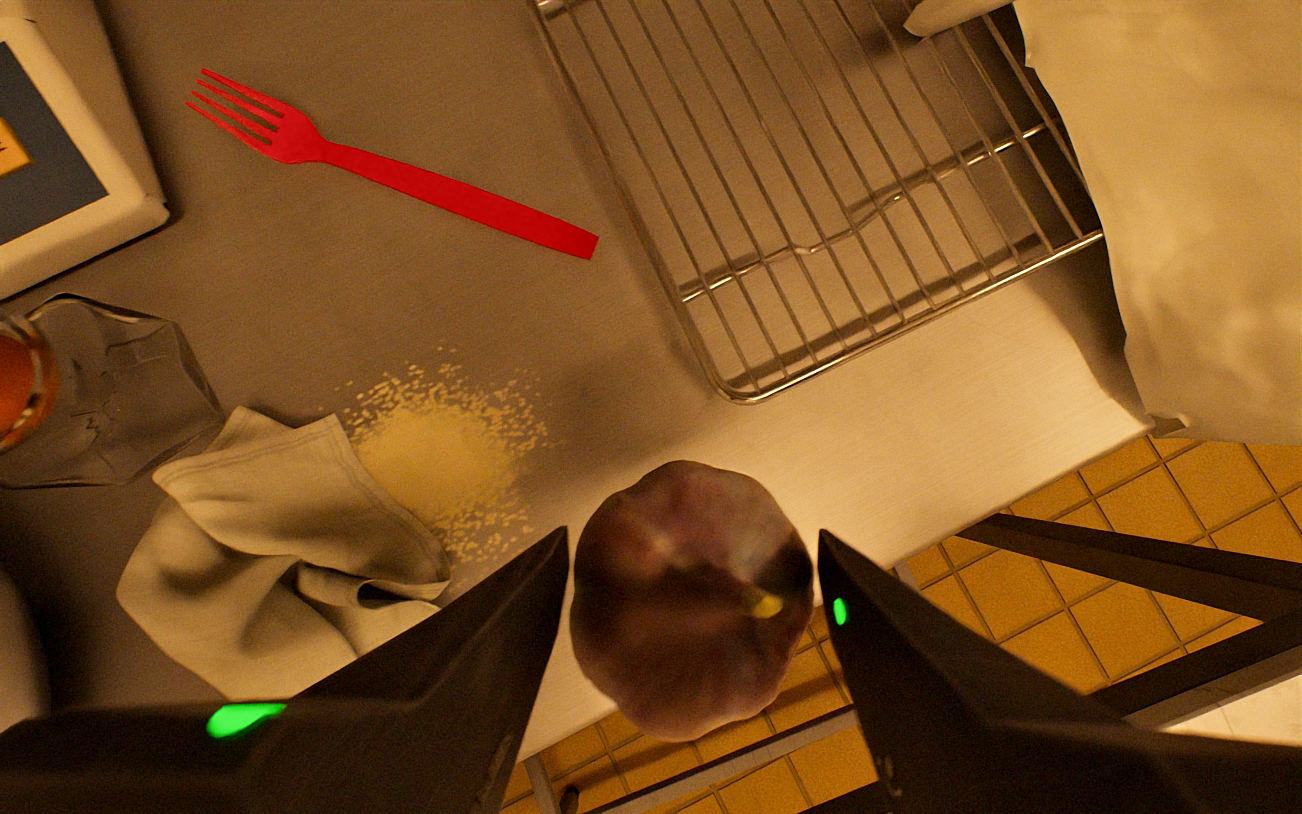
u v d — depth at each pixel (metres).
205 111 0.266
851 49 0.277
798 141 0.274
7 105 0.242
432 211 0.281
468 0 0.292
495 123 0.284
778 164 0.273
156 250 0.287
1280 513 1.080
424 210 0.281
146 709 0.052
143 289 0.285
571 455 0.264
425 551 0.255
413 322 0.276
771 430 0.260
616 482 0.262
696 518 0.114
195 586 0.224
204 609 0.216
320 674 0.250
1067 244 0.234
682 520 0.114
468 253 0.278
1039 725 0.061
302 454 0.256
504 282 0.275
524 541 0.262
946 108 0.271
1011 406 0.255
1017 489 0.251
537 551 0.110
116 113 0.266
